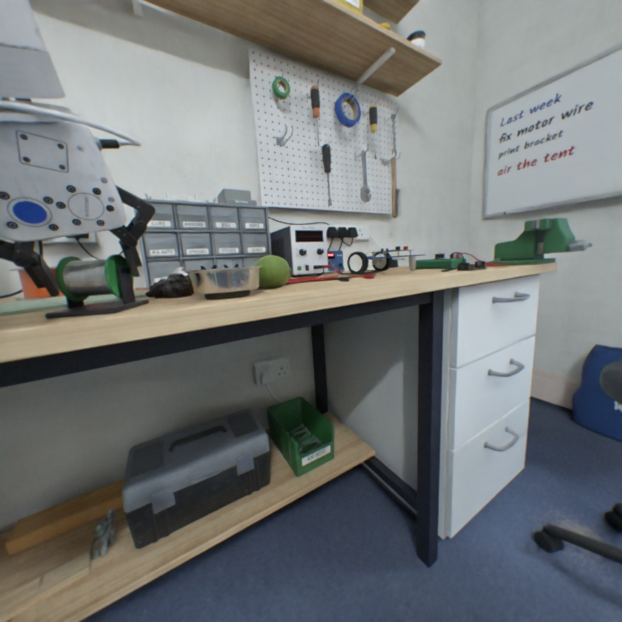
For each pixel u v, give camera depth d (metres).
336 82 1.039
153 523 0.619
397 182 1.267
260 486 0.765
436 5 1.324
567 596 0.631
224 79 0.872
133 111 0.760
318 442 0.934
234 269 0.337
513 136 1.421
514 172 1.439
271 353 1.072
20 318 0.292
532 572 0.682
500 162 1.489
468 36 1.476
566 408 1.370
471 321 0.654
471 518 0.830
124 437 0.840
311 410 0.975
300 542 0.789
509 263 0.769
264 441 0.750
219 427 0.767
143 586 0.702
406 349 0.769
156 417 0.881
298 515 0.875
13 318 0.295
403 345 0.777
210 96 0.856
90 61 0.703
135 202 0.286
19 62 0.177
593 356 1.165
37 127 0.202
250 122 0.929
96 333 0.253
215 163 0.886
